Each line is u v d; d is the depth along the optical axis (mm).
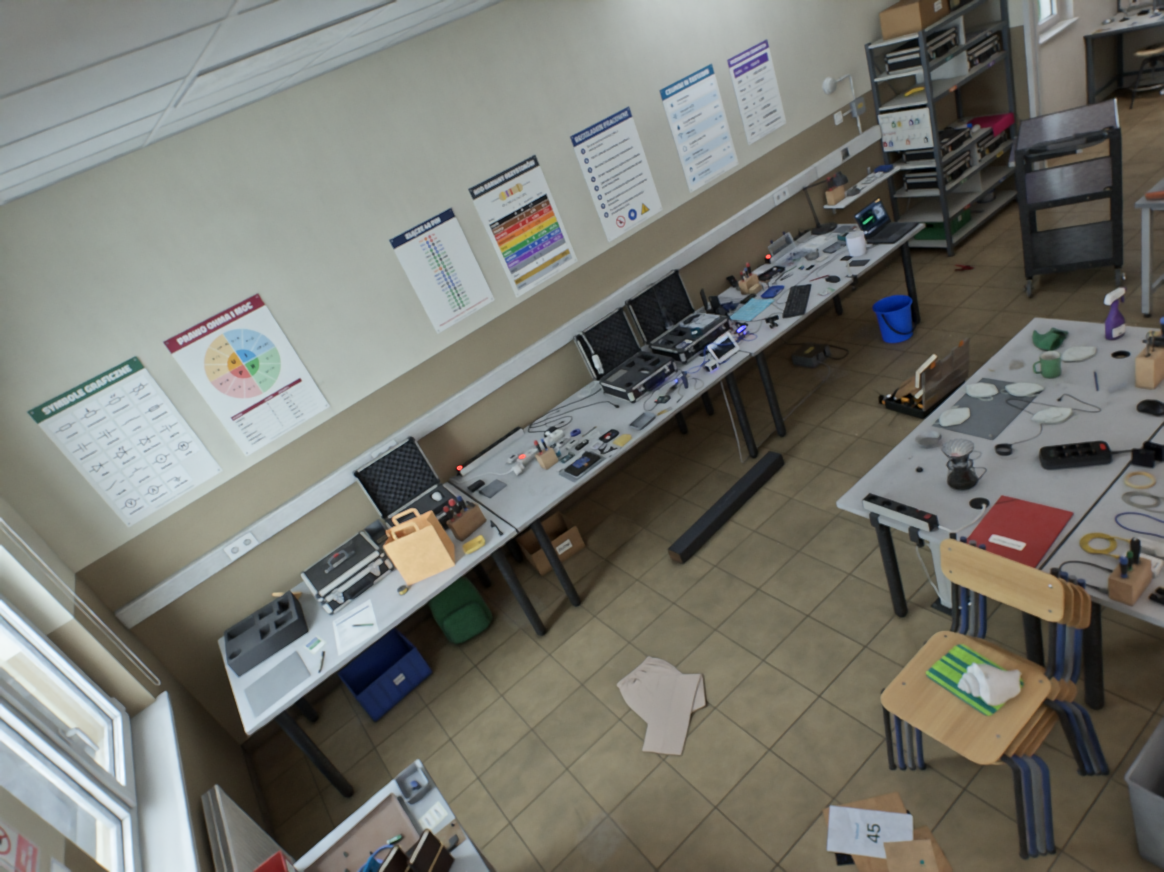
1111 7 7662
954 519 2749
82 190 3223
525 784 3355
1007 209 6554
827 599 3611
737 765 3053
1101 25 7541
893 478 3058
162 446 3616
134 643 3646
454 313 4319
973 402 3280
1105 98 7977
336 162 3779
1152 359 2875
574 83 4429
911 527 2790
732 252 5449
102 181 3255
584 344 4618
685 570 4158
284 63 2332
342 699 4309
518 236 4440
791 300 4821
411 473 4244
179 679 3911
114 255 3339
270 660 3601
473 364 4467
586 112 4517
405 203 4022
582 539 4656
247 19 1379
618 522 4770
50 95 1286
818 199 5838
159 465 3627
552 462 4177
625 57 4584
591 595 4272
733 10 4967
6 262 3133
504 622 4355
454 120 4072
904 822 2631
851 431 4673
